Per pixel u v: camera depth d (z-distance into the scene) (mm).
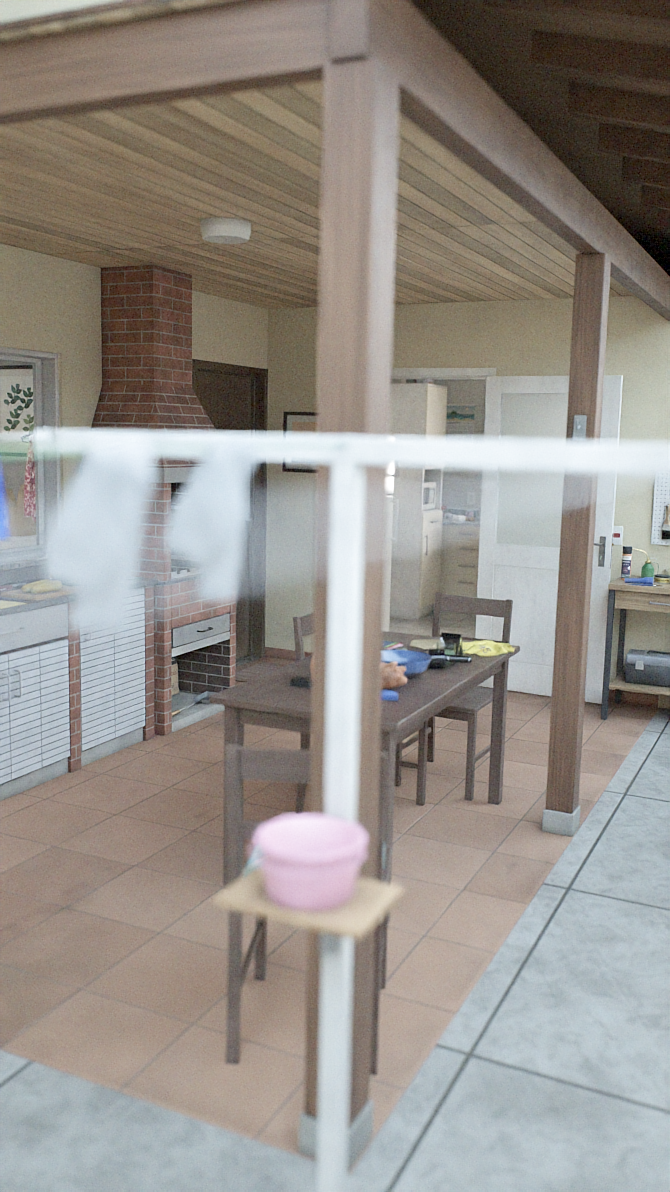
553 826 4448
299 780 2624
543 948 3449
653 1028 2992
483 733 5947
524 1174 2385
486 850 4260
